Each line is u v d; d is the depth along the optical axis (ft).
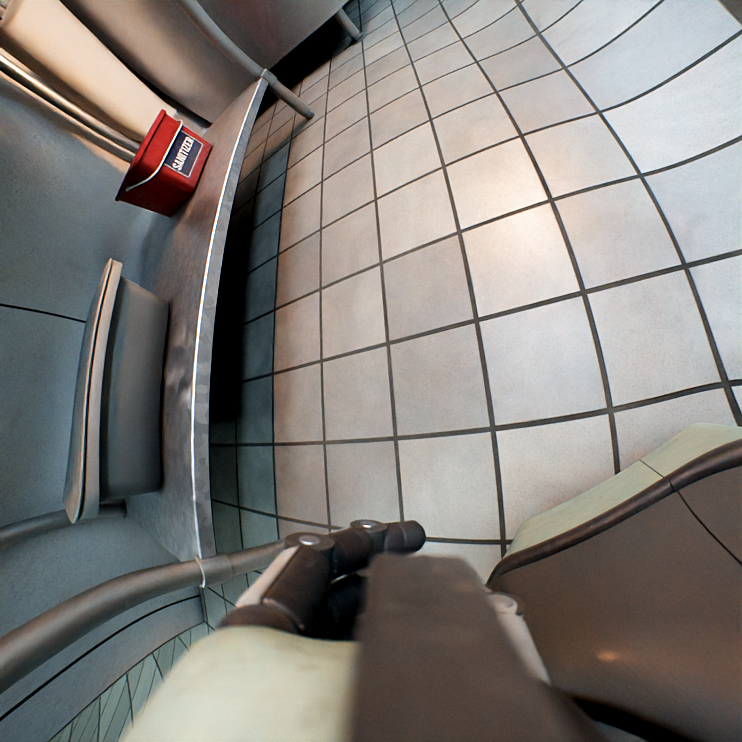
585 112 1.283
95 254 2.337
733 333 0.821
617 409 1.052
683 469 0.497
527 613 0.493
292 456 1.968
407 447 1.534
